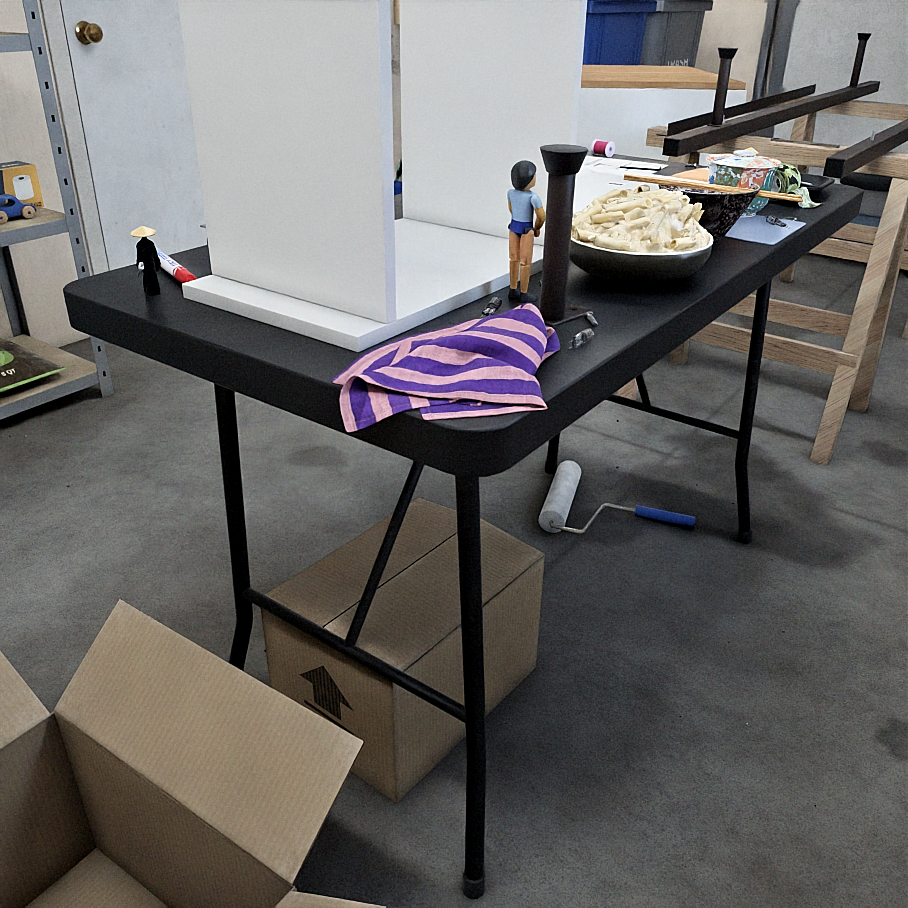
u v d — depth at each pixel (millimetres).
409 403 703
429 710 1219
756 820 1217
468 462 683
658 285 995
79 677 1036
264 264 897
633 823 1211
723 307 1033
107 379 2413
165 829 973
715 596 1666
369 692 1160
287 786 880
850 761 1311
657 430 2284
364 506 1936
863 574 1734
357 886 1120
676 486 2030
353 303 840
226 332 845
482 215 1115
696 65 4642
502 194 1084
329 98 757
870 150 1817
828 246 3008
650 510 1882
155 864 1042
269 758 901
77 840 1125
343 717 1231
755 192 1110
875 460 2155
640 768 1297
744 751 1328
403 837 1187
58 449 2150
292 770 885
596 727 1368
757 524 1891
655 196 981
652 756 1317
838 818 1220
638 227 941
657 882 1130
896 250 2079
